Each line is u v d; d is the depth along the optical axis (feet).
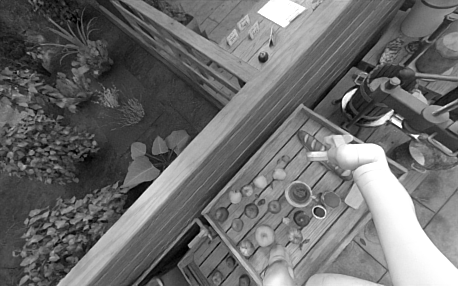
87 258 2.044
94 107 9.311
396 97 2.252
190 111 7.467
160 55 8.555
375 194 1.011
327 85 4.530
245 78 2.974
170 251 3.956
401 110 2.298
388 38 4.354
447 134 2.007
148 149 7.462
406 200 0.903
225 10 8.471
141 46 9.806
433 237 4.107
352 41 3.487
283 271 1.630
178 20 5.014
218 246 3.668
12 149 5.763
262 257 2.572
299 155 2.857
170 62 7.973
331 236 2.417
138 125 8.041
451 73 3.743
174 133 6.891
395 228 0.811
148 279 3.503
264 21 4.101
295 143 2.933
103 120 8.817
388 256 0.787
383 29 5.082
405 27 4.170
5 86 7.340
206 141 2.068
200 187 2.657
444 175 4.380
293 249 2.496
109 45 10.745
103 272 2.129
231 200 2.753
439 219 4.169
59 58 11.996
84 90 9.066
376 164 1.168
